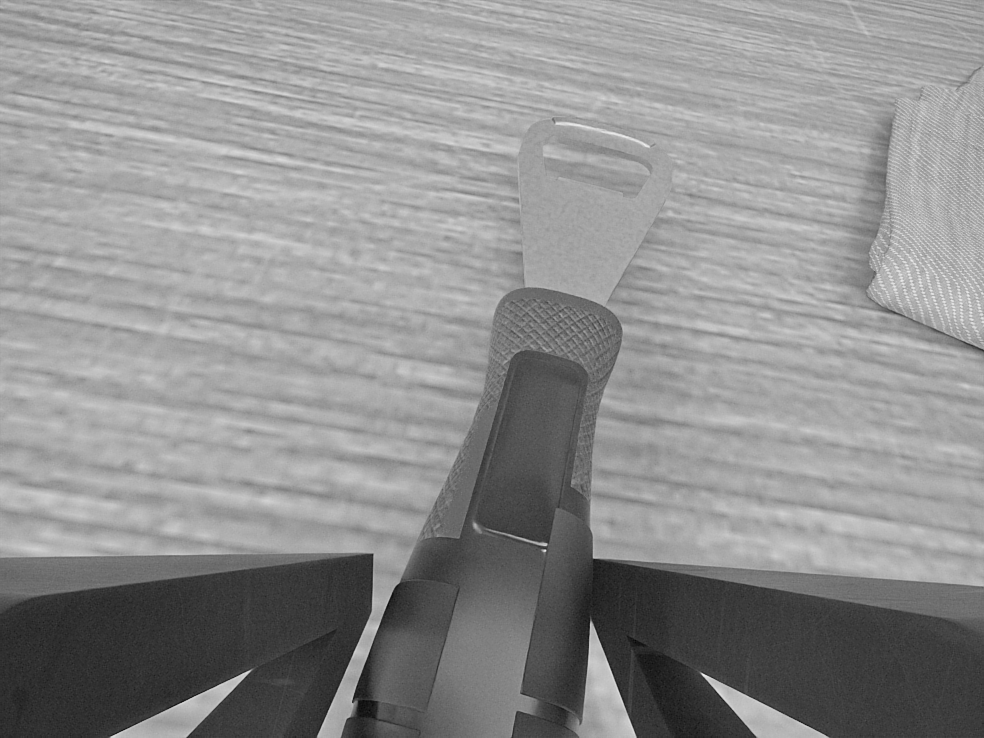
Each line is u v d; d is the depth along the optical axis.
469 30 0.231
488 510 0.095
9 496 0.111
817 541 0.126
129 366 0.130
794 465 0.136
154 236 0.152
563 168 0.189
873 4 0.295
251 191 0.165
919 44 0.275
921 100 0.233
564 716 0.081
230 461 0.120
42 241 0.146
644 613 0.081
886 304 0.164
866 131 0.225
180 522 0.112
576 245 0.149
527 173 0.163
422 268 0.157
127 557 0.061
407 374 0.137
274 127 0.183
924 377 0.157
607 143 0.176
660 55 0.239
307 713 0.076
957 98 0.233
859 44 0.267
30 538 0.107
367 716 0.079
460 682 0.081
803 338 0.159
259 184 0.167
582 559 0.095
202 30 0.208
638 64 0.232
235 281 0.147
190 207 0.159
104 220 0.153
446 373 0.139
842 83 0.244
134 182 0.162
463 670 0.082
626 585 0.088
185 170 0.167
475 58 0.220
